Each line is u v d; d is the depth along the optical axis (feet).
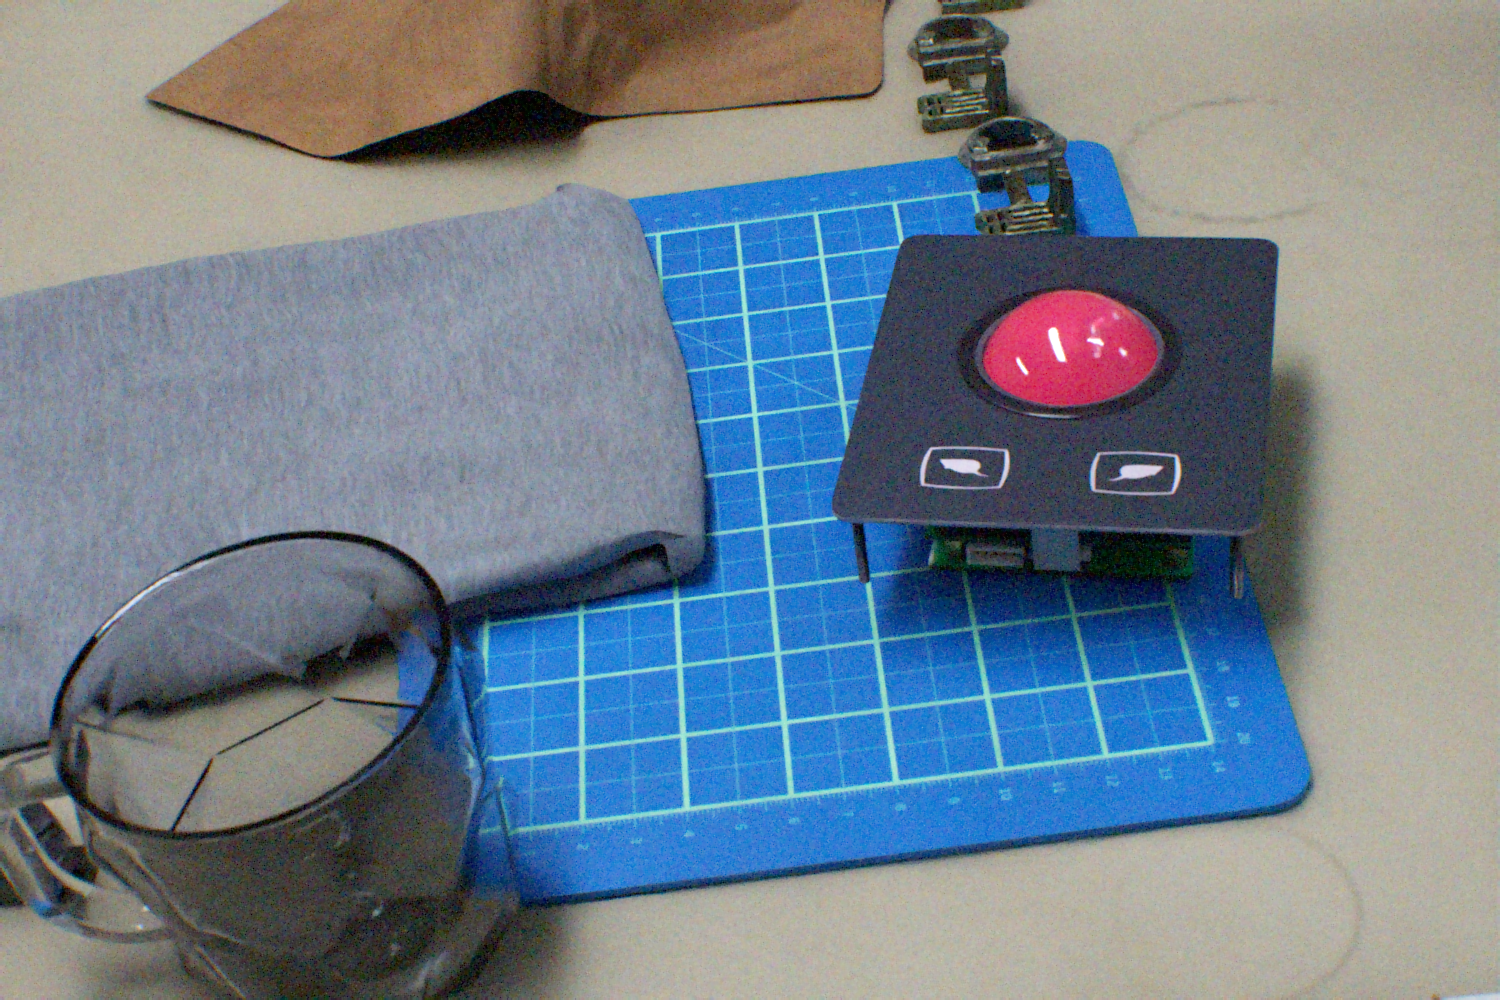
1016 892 1.850
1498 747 1.903
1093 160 2.595
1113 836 1.882
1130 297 2.160
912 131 2.702
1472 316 2.329
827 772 1.956
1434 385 2.256
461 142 2.799
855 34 2.871
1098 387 2.056
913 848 1.883
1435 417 2.220
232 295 2.520
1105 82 2.734
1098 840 1.880
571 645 2.107
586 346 2.376
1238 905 1.815
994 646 2.044
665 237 2.578
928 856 1.885
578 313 2.400
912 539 2.161
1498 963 1.744
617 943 1.858
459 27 2.724
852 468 2.025
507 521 2.188
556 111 2.827
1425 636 2.007
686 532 2.112
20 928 1.940
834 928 1.844
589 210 2.507
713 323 2.448
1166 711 1.963
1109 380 2.057
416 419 2.345
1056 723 1.967
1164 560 2.082
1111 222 2.502
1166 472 1.974
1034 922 1.826
